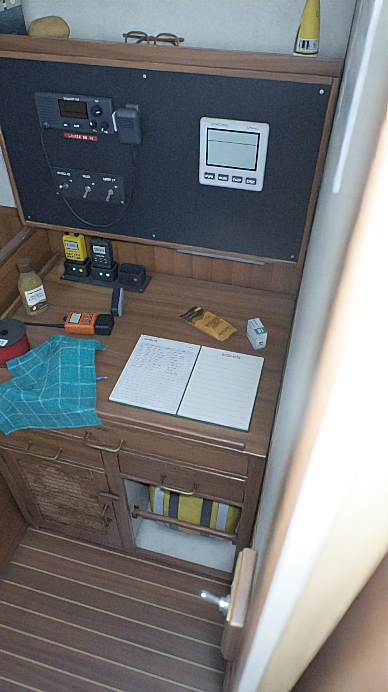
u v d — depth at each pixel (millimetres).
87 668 1496
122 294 1416
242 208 1156
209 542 1696
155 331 1343
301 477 139
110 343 1307
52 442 1291
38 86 1086
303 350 323
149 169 1151
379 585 194
